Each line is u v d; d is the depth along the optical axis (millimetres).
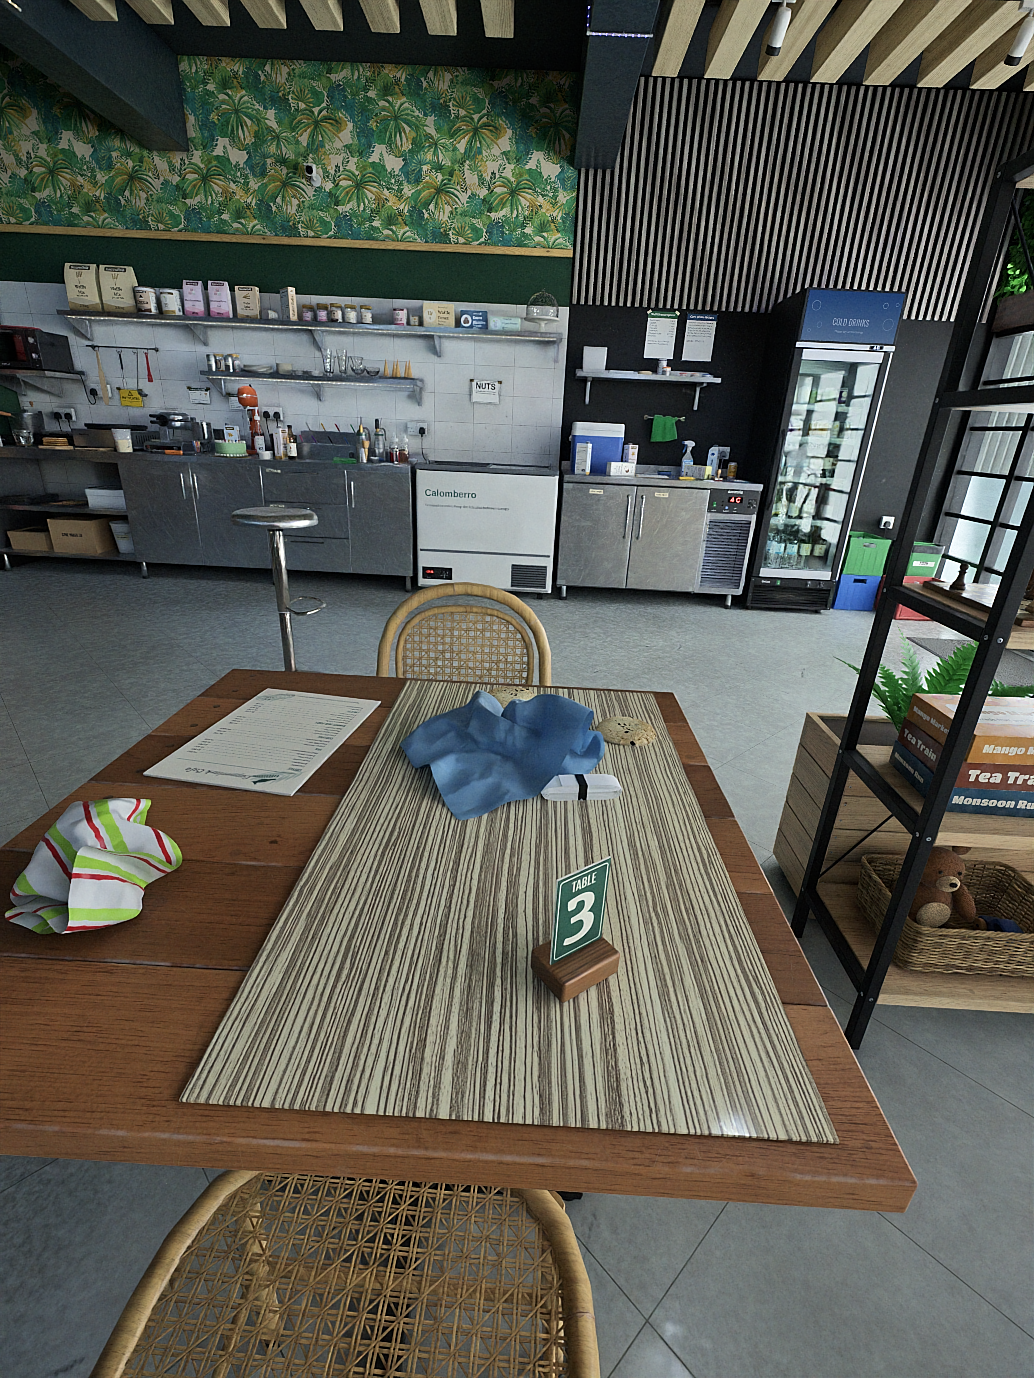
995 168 4131
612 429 4475
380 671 1349
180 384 4800
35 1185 1023
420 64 4020
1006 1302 939
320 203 4330
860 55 3706
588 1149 401
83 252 4488
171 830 687
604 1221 1012
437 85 4065
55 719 2548
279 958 528
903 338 4525
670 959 546
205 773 792
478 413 4809
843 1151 407
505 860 661
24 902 561
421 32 3691
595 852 681
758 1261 972
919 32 2938
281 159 4242
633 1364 858
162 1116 408
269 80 4084
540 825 722
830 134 4092
